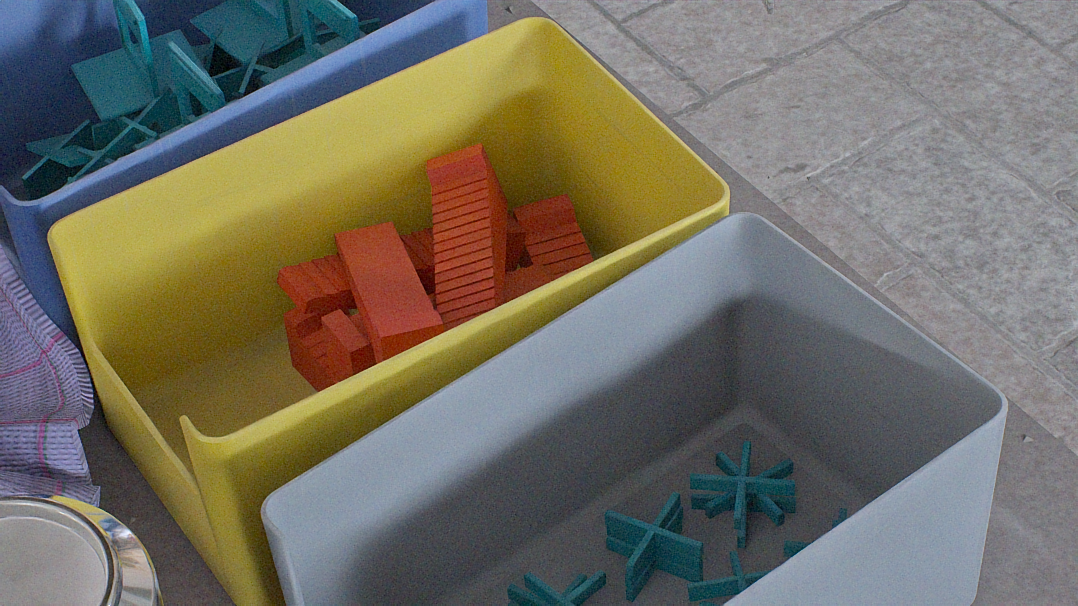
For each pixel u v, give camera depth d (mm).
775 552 713
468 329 682
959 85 2095
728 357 735
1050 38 2130
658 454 736
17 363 777
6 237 823
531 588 696
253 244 761
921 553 659
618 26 2175
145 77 809
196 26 835
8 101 826
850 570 639
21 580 570
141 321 754
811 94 2099
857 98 2092
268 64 836
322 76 765
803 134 2065
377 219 781
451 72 765
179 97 792
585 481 721
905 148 2046
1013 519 721
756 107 2091
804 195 2014
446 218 760
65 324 760
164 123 812
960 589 686
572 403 700
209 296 762
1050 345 1885
